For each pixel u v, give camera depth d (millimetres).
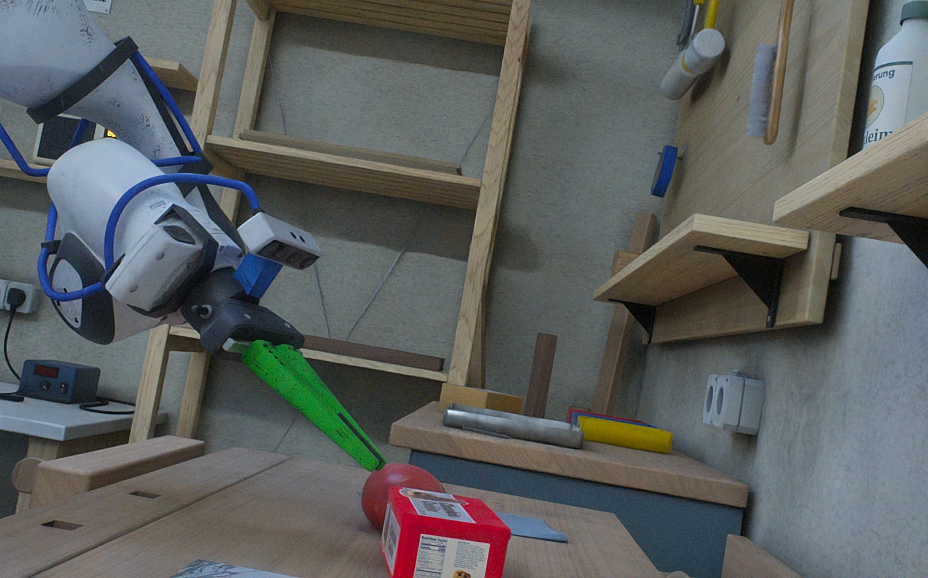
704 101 1991
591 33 2574
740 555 1164
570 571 828
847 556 947
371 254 2549
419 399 2515
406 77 2583
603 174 2543
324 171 2332
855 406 992
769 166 1351
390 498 770
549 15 2582
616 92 2559
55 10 844
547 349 2242
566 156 2551
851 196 717
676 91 2080
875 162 632
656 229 2527
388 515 770
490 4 2278
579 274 2525
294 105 2588
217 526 766
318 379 810
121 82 899
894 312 933
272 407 2528
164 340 2176
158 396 2186
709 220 1104
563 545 948
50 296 844
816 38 1220
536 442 1396
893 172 630
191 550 675
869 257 1023
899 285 931
